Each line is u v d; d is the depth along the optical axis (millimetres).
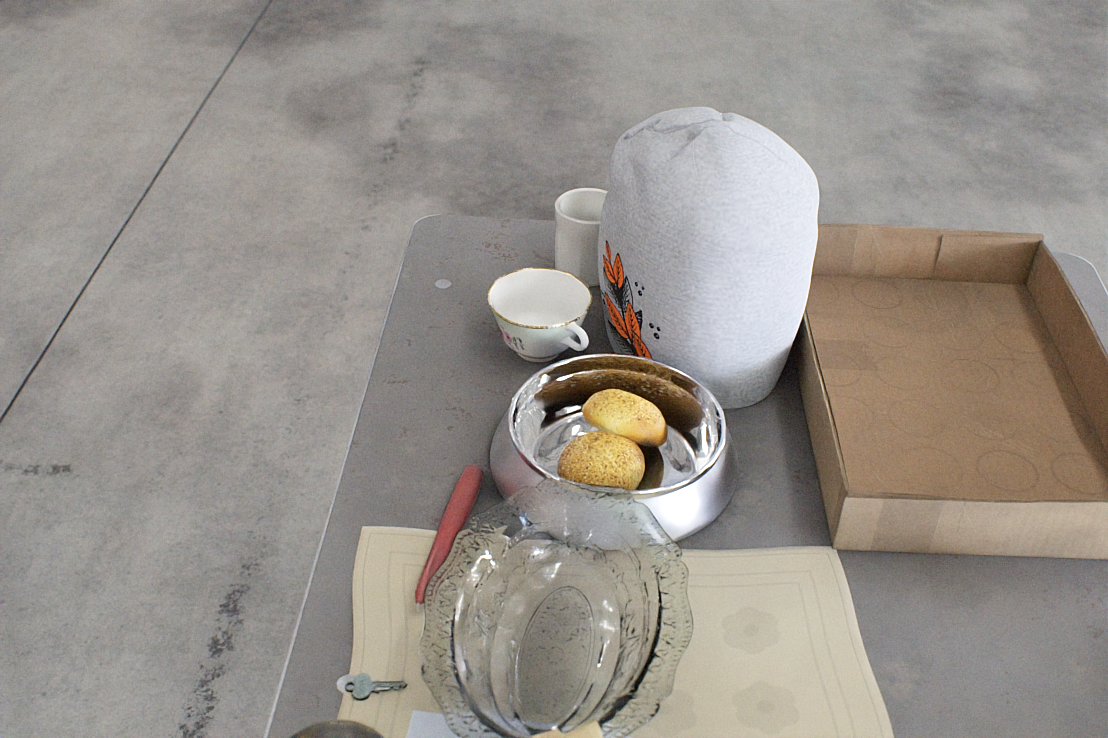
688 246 1023
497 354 1174
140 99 3225
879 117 3263
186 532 1998
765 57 3546
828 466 1010
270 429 2204
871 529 965
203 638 1828
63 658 1789
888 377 1157
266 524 2018
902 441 1085
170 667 1783
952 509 948
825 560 975
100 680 1760
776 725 850
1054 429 1104
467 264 1295
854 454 1070
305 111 3191
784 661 894
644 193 1054
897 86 3421
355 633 902
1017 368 1174
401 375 1145
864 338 1205
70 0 3753
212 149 3017
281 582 1920
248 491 2077
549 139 3105
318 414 2240
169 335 2415
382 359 1163
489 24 3675
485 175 2950
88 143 3028
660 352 1099
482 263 1297
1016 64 3574
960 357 1185
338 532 984
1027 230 2828
